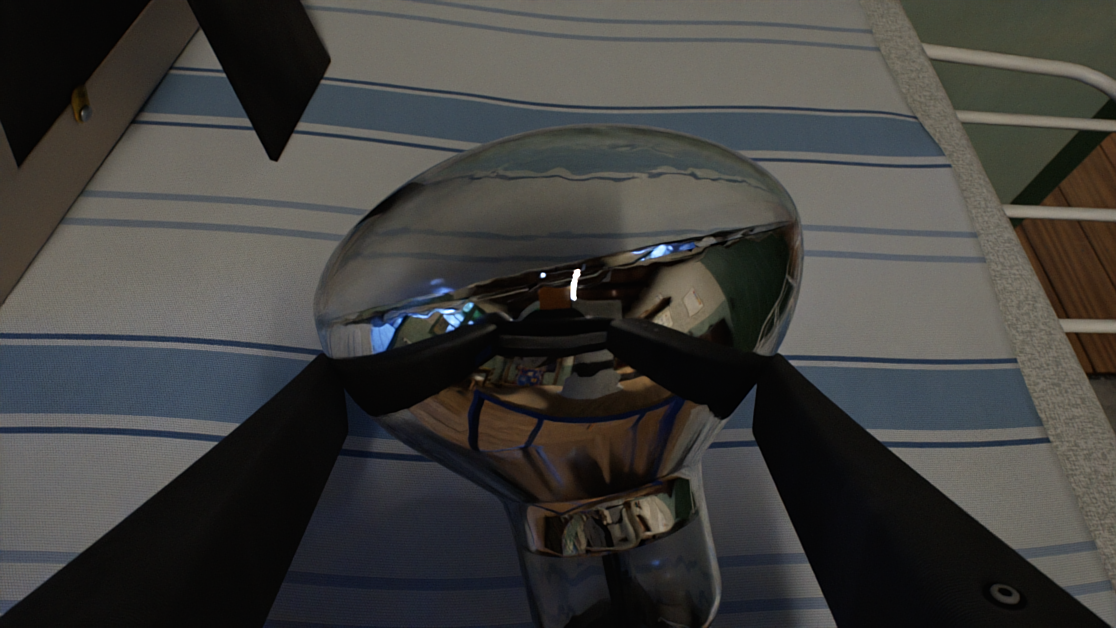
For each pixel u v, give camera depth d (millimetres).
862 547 85
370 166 268
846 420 103
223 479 88
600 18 331
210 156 261
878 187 297
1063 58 553
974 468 234
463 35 313
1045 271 1517
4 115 189
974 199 302
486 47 311
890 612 78
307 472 109
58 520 191
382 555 197
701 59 326
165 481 200
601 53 319
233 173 258
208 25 224
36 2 185
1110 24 530
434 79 296
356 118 280
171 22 266
